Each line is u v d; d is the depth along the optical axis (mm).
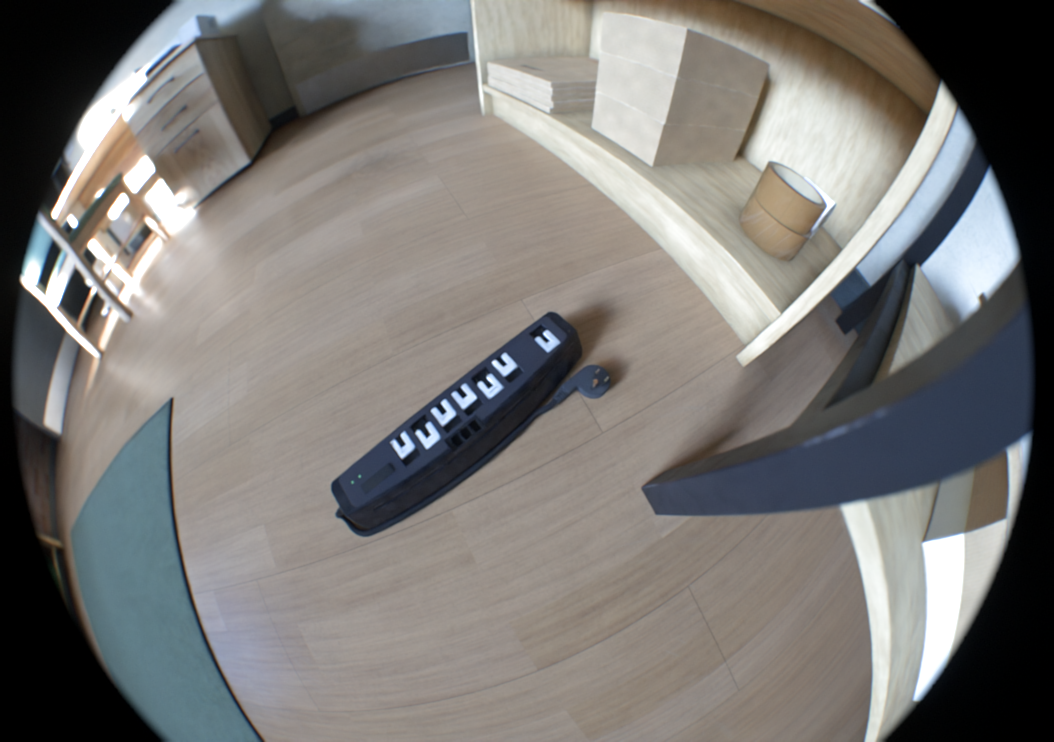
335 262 433
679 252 397
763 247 295
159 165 390
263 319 394
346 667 202
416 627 232
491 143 582
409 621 235
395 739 160
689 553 257
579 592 249
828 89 164
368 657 212
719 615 223
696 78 232
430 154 573
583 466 300
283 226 502
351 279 414
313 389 340
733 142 359
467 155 559
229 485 283
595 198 479
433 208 476
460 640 228
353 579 250
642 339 359
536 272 404
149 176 546
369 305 391
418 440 275
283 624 215
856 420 64
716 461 179
